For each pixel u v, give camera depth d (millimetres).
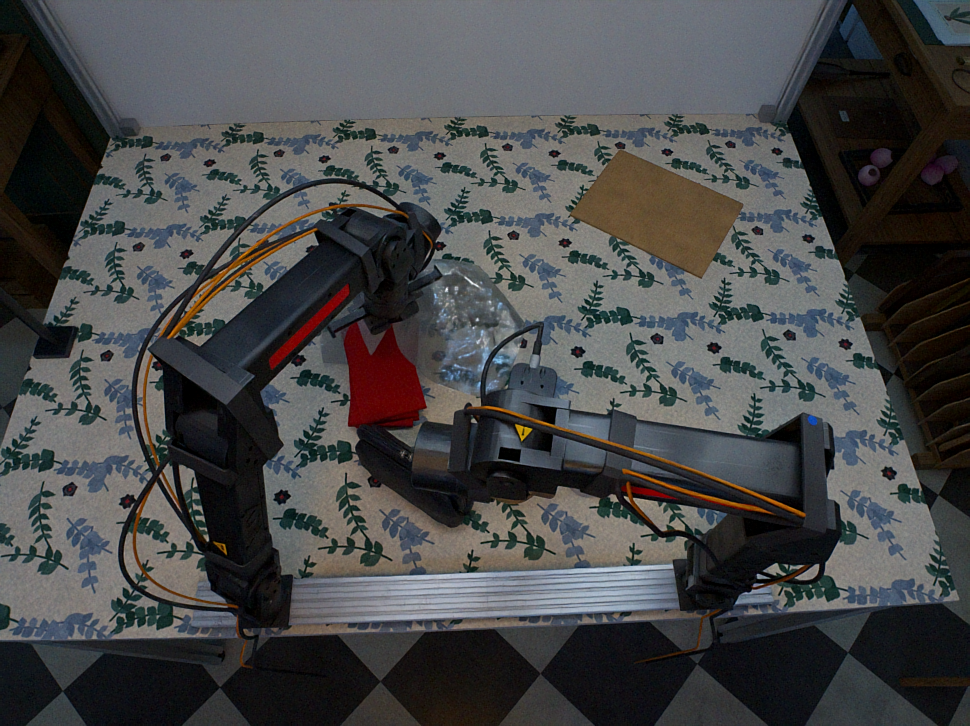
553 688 1624
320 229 626
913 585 877
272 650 1657
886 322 2060
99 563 877
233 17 1095
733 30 1158
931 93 1656
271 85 1225
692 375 1033
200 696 1601
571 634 1687
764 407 1007
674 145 1285
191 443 555
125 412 988
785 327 1079
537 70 1223
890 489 944
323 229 627
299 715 1585
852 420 998
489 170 1244
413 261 728
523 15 1119
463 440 512
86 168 2001
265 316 559
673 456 459
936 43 1647
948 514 1852
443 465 528
